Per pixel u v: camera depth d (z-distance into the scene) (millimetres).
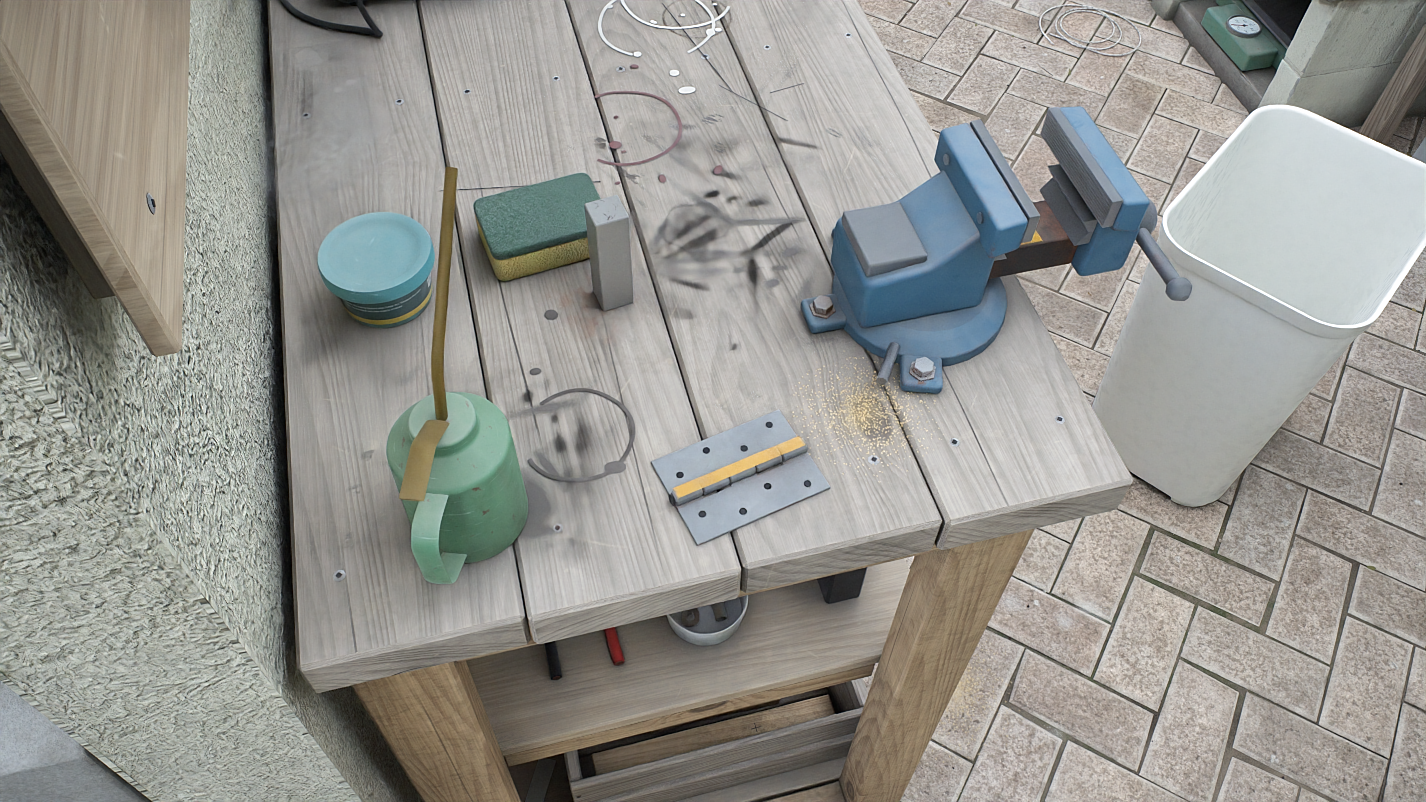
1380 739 1578
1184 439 1684
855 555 741
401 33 1041
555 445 766
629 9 1071
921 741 1215
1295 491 1824
